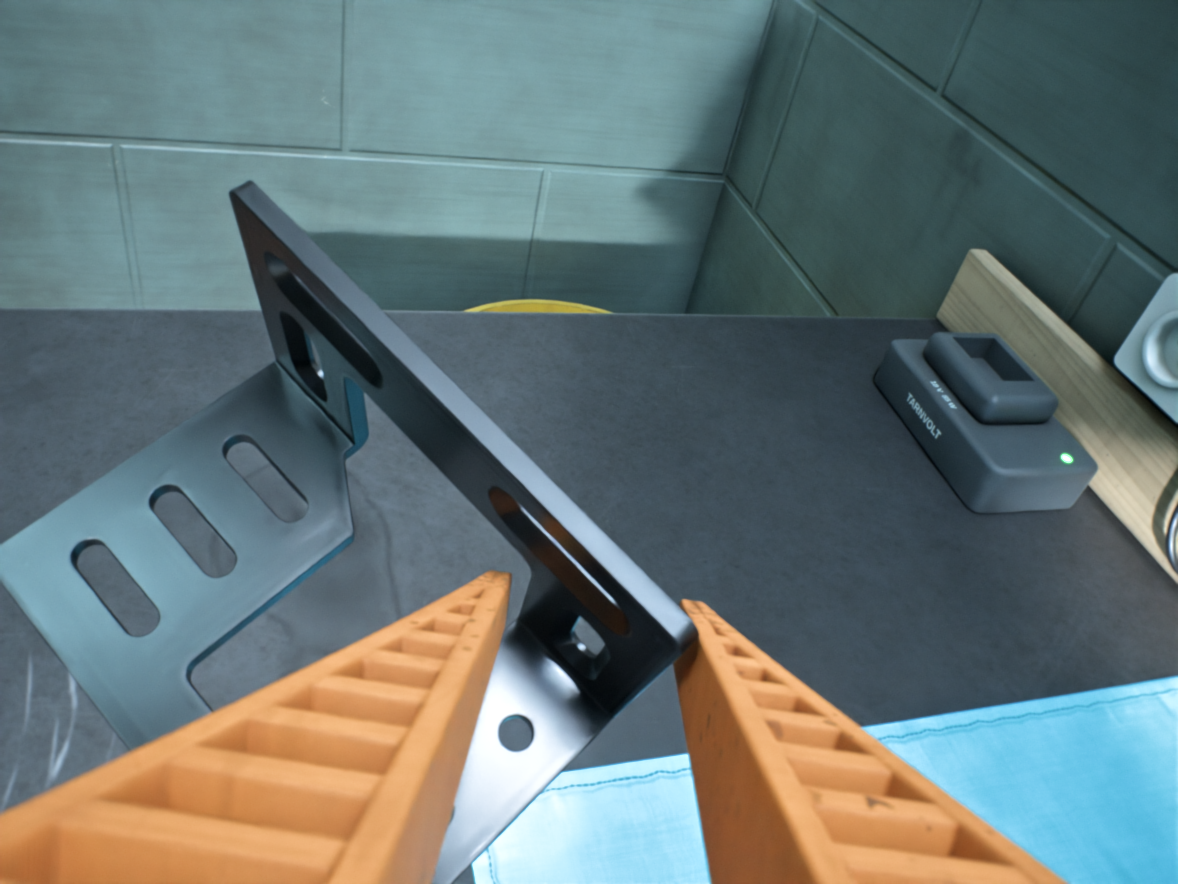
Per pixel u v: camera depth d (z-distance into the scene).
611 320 0.699
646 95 1.126
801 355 0.712
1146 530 0.604
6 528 0.450
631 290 1.319
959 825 0.078
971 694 0.484
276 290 0.163
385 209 1.139
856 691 0.472
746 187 1.176
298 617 0.443
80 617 0.168
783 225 1.092
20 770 0.362
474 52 1.038
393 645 0.106
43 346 0.558
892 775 0.088
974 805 0.431
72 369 0.547
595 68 1.086
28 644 0.405
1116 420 0.625
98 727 0.382
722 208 1.243
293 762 0.070
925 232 0.849
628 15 1.054
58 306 1.113
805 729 0.099
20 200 1.017
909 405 0.657
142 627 0.423
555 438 0.581
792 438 0.628
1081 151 0.676
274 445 0.188
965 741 0.458
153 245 1.093
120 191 1.040
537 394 0.612
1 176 0.994
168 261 1.111
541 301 1.227
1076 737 0.473
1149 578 0.584
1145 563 0.595
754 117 1.150
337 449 0.190
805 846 0.069
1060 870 0.412
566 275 1.274
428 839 0.081
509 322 0.672
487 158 1.128
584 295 1.304
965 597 0.540
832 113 0.986
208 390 0.555
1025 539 0.591
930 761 0.445
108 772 0.063
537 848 0.377
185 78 0.977
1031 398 0.608
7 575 0.169
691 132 1.175
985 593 0.545
